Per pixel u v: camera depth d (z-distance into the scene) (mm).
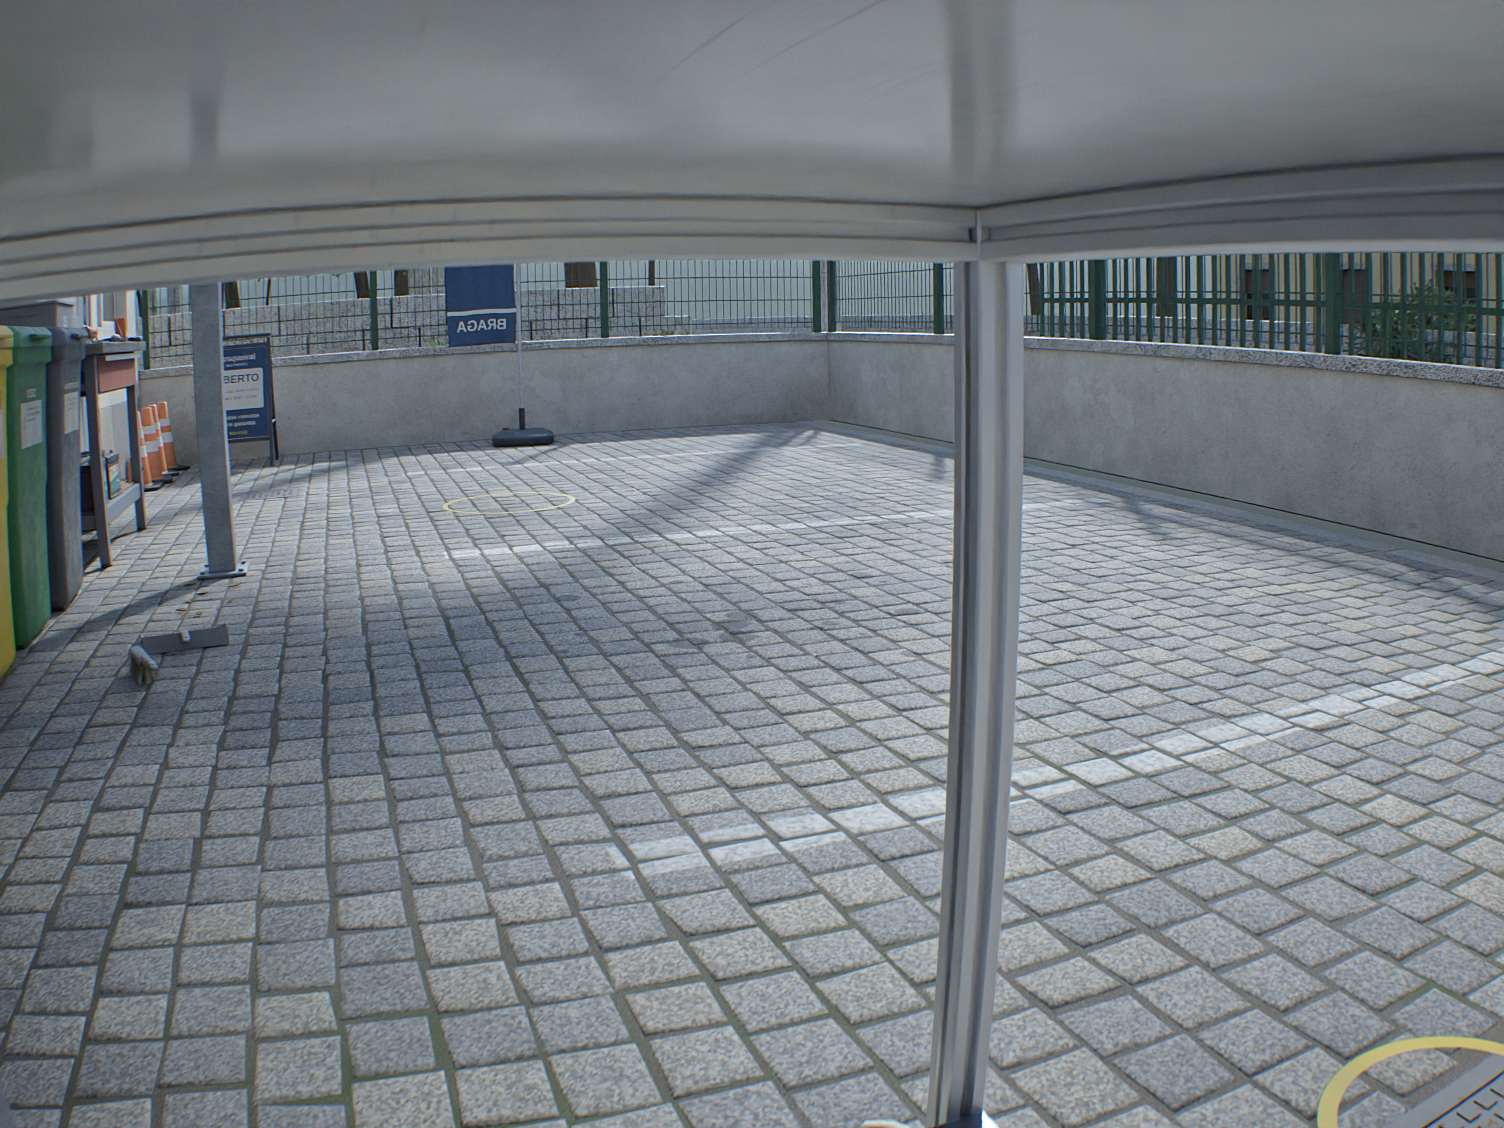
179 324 8816
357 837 1710
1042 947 1374
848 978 1326
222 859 1601
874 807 1835
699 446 7223
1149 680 2423
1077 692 2369
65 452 3100
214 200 428
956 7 209
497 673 2580
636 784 1943
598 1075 1131
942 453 6674
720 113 329
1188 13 199
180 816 1741
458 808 1845
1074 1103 1051
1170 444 5261
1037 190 523
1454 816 1615
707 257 576
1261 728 2092
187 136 287
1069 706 2285
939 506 4802
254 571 3717
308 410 7541
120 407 6360
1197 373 5022
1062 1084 1085
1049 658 2614
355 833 1725
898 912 1488
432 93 275
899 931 1439
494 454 7077
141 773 1916
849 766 2020
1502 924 1262
